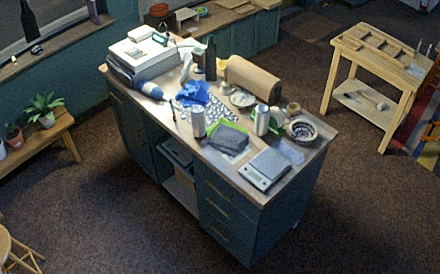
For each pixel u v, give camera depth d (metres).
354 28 2.662
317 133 1.540
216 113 1.686
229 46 3.303
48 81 2.442
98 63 2.749
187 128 1.618
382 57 2.354
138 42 1.902
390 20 4.703
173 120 1.641
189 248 2.160
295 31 4.139
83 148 2.747
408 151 2.749
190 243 2.185
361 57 2.348
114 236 2.197
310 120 1.664
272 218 1.642
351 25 4.402
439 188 2.454
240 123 1.643
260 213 1.442
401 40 4.236
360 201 2.402
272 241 1.973
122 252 2.117
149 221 2.292
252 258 1.862
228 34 3.183
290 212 1.872
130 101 1.901
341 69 3.582
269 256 2.122
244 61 1.754
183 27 2.965
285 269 2.054
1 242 1.417
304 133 1.583
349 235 2.208
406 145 2.800
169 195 2.446
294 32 4.118
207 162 1.500
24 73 2.215
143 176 2.559
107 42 2.692
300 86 3.336
